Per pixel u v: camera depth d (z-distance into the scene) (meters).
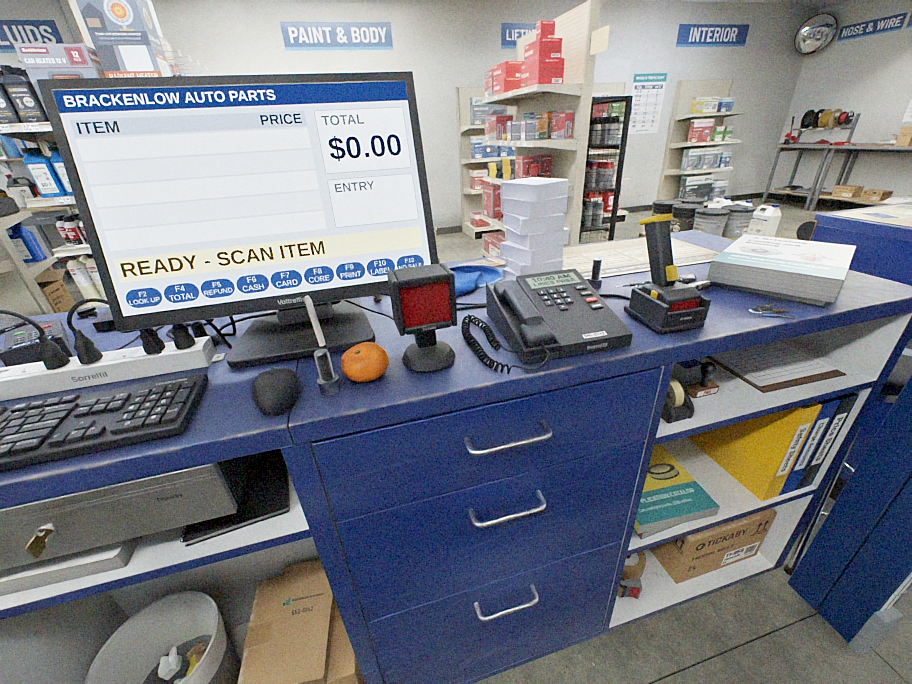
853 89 5.656
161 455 0.483
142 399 0.543
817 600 1.180
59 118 0.533
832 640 1.126
